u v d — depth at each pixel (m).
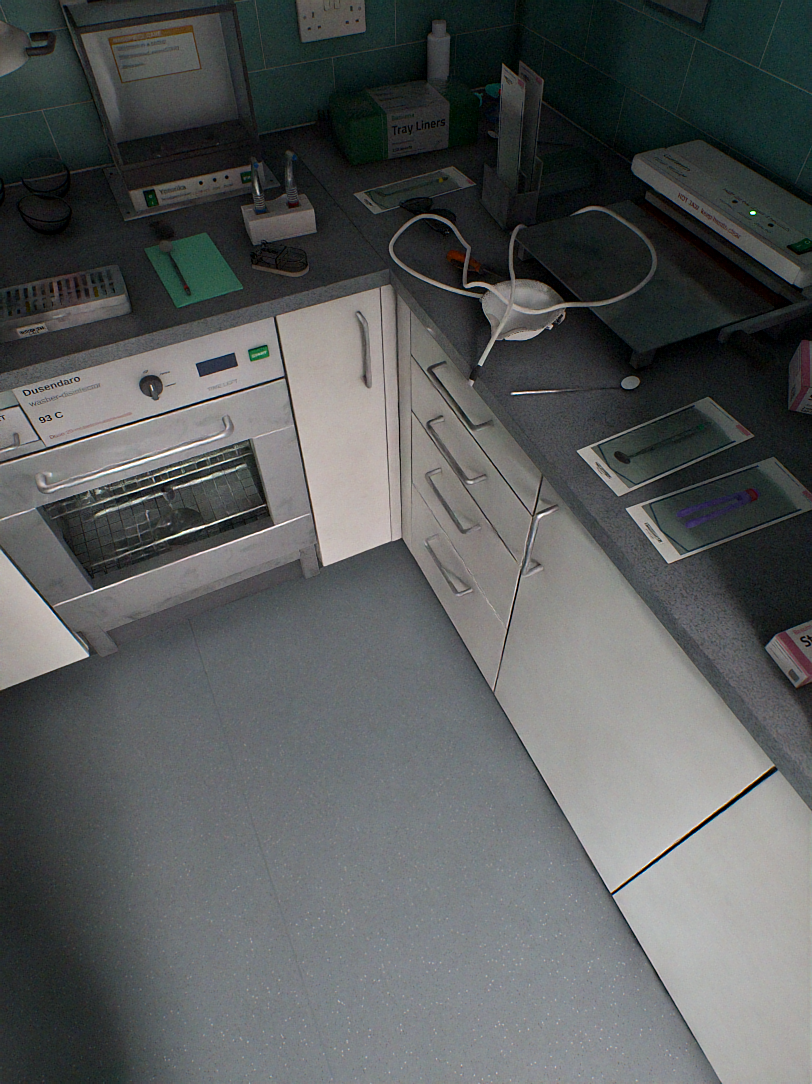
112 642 1.706
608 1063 1.239
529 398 0.971
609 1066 1.237
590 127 1.475
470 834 1.479
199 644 1.767
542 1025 1.274
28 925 1.382
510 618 1.299
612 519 0.837
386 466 1.596
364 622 1.801
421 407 1.336
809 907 0.746
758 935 0.865
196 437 1.289
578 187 1.338
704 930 1.000
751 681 0.705
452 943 1.356
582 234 1.141
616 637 0.934
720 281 1.054
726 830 0.848
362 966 1.334
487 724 1.629
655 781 0.978
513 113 1.139
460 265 1.157
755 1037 0.970
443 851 1.459
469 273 1.165
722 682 0.715
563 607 1.057
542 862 1.444
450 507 1.386
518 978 1.319
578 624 1.030
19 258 1.207
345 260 1.193
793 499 0.851
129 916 1.390
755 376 0.995
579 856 1.450
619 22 1.304
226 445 1.336
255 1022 1.281
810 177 1.067
